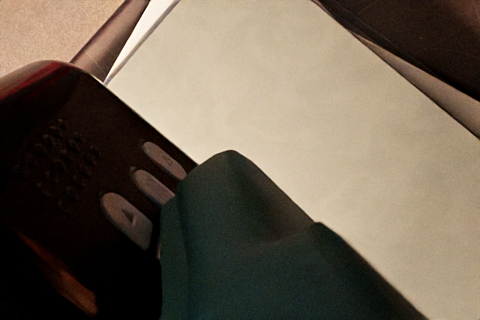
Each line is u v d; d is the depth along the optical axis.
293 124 0.269
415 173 0.253
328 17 0.247
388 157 0.256
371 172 0.261
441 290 0.266
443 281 0.264
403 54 0.256
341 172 0.267
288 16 0.254
